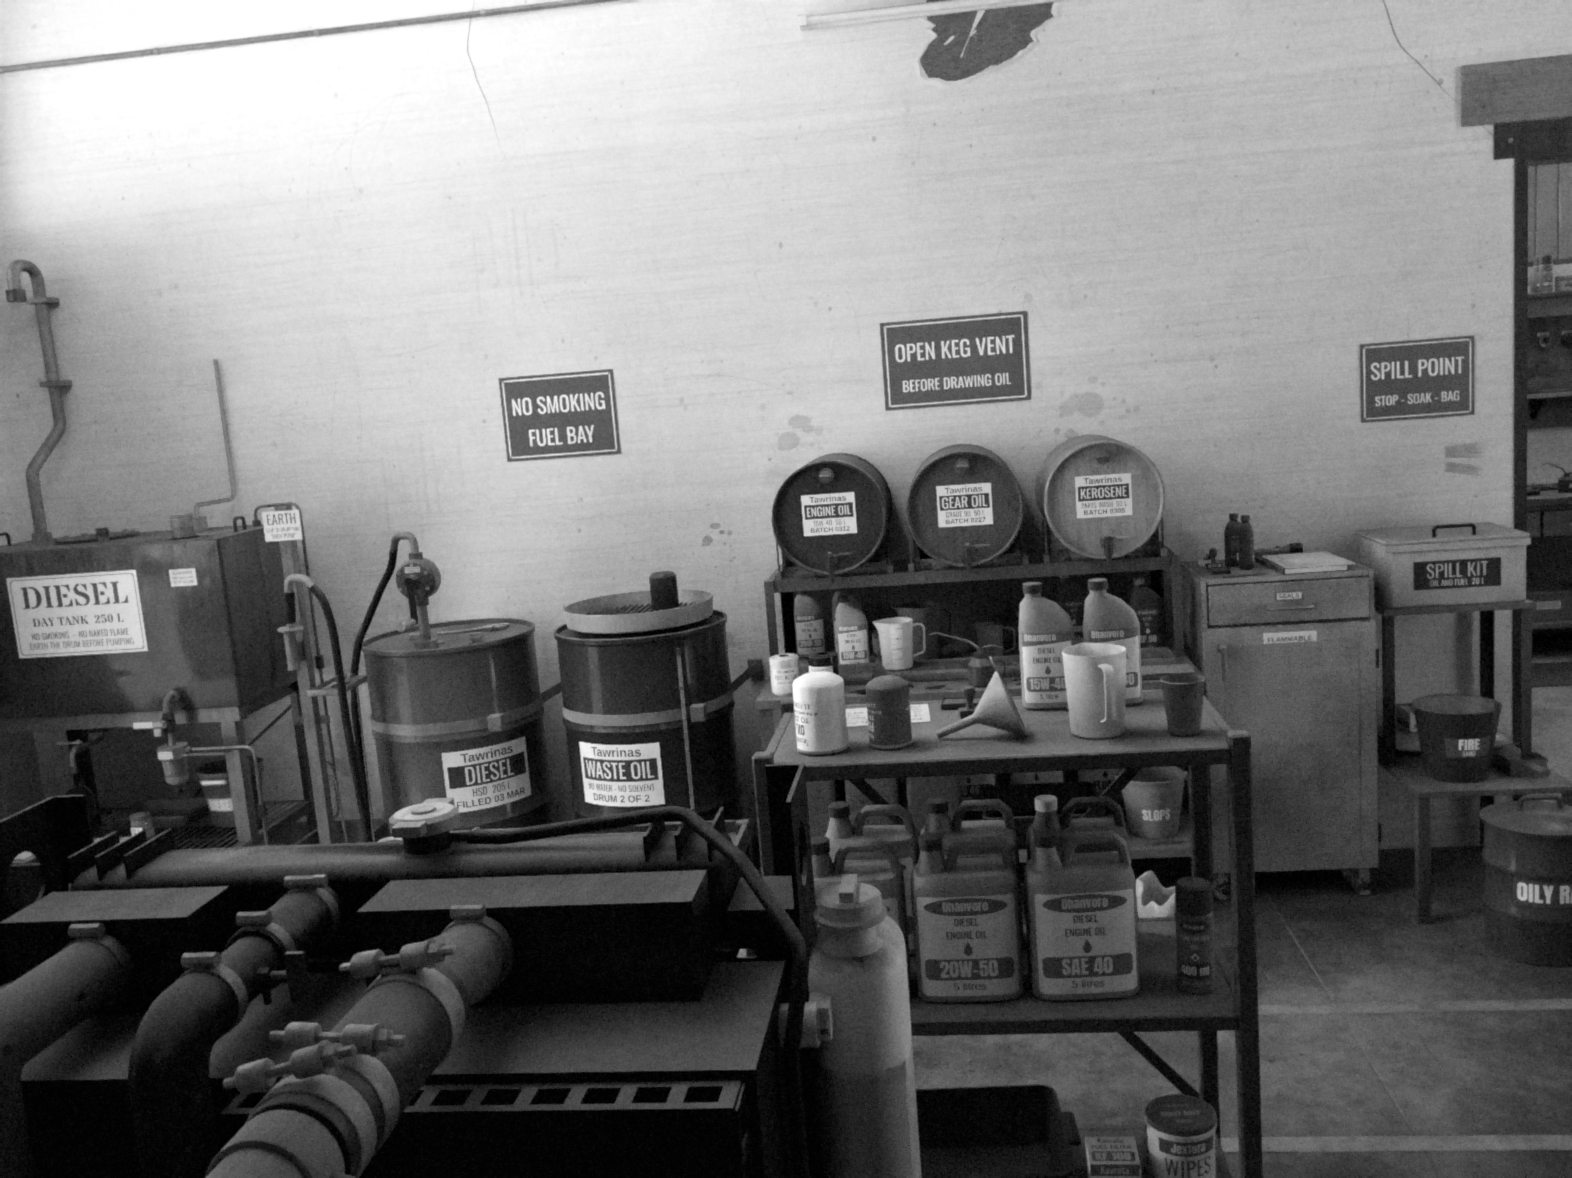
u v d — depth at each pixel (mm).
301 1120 611
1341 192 4418
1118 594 4673
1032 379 4625
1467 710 4221
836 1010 895
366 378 4894
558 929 874
